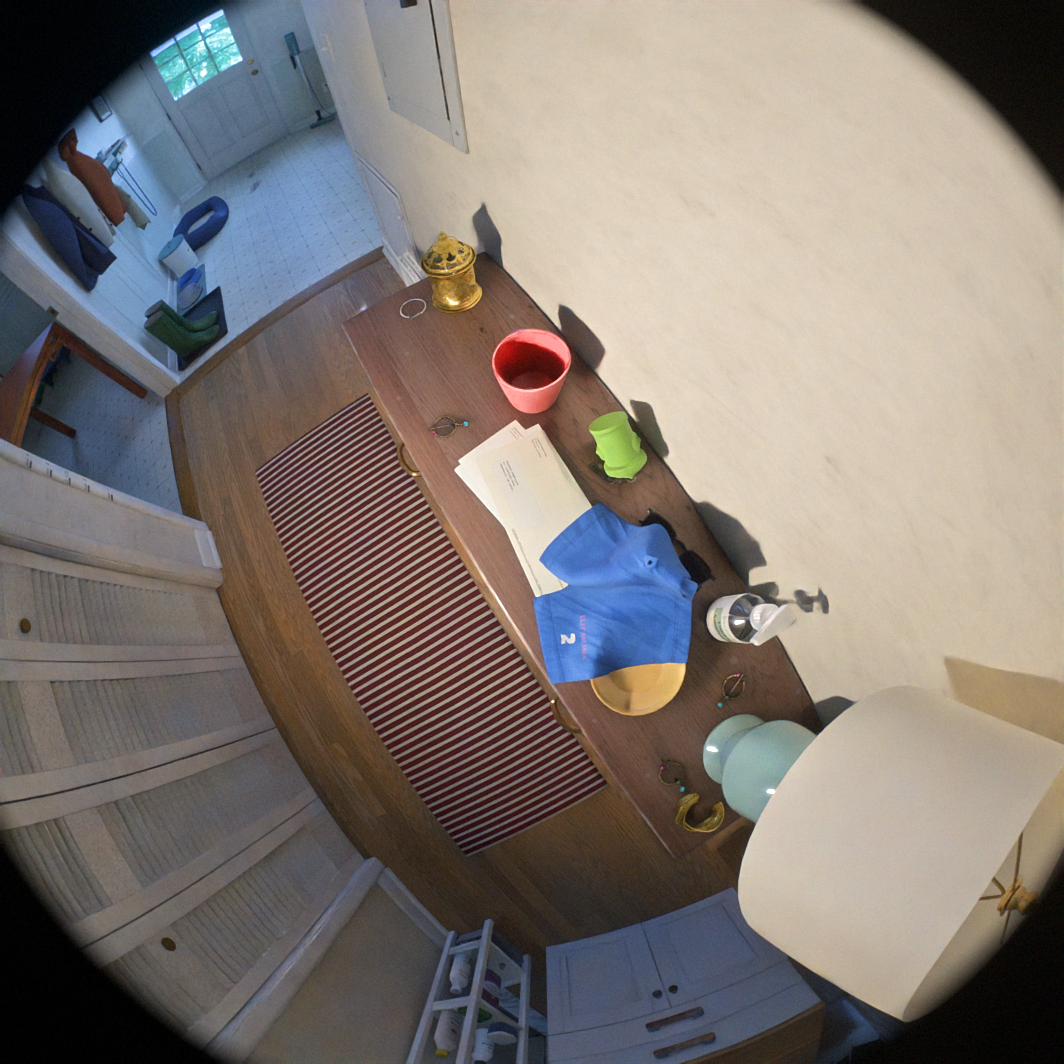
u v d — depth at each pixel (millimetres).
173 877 444
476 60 284
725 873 1143
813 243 198
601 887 1148
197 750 818
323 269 1692
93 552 723
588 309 545
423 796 1223
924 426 200
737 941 806
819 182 157
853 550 335
